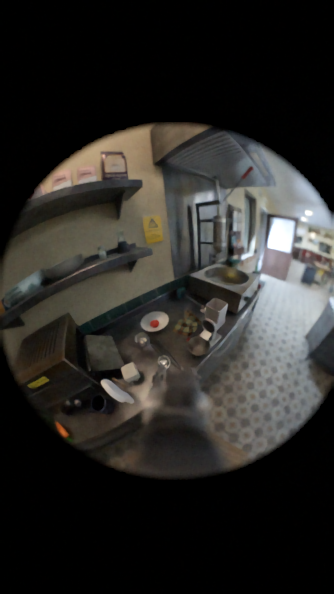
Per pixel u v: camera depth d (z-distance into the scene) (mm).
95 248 561
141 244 745
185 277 1164
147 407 66
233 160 390
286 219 2066
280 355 1202
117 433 385
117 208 501
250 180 627
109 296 741
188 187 731
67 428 215
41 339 306
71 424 241
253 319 1889
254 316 1946
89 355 439
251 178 579
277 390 844
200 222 893
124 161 301
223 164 461
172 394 65
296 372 912
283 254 2664
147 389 424
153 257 851
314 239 3792
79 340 527
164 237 835
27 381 148
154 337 729
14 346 300
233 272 1093
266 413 682
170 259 961
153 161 461
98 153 260
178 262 1019
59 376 243
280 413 613
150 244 789
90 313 684
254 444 453
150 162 467
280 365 1085
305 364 933
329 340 618
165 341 696
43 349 265
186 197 771
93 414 319
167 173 573
